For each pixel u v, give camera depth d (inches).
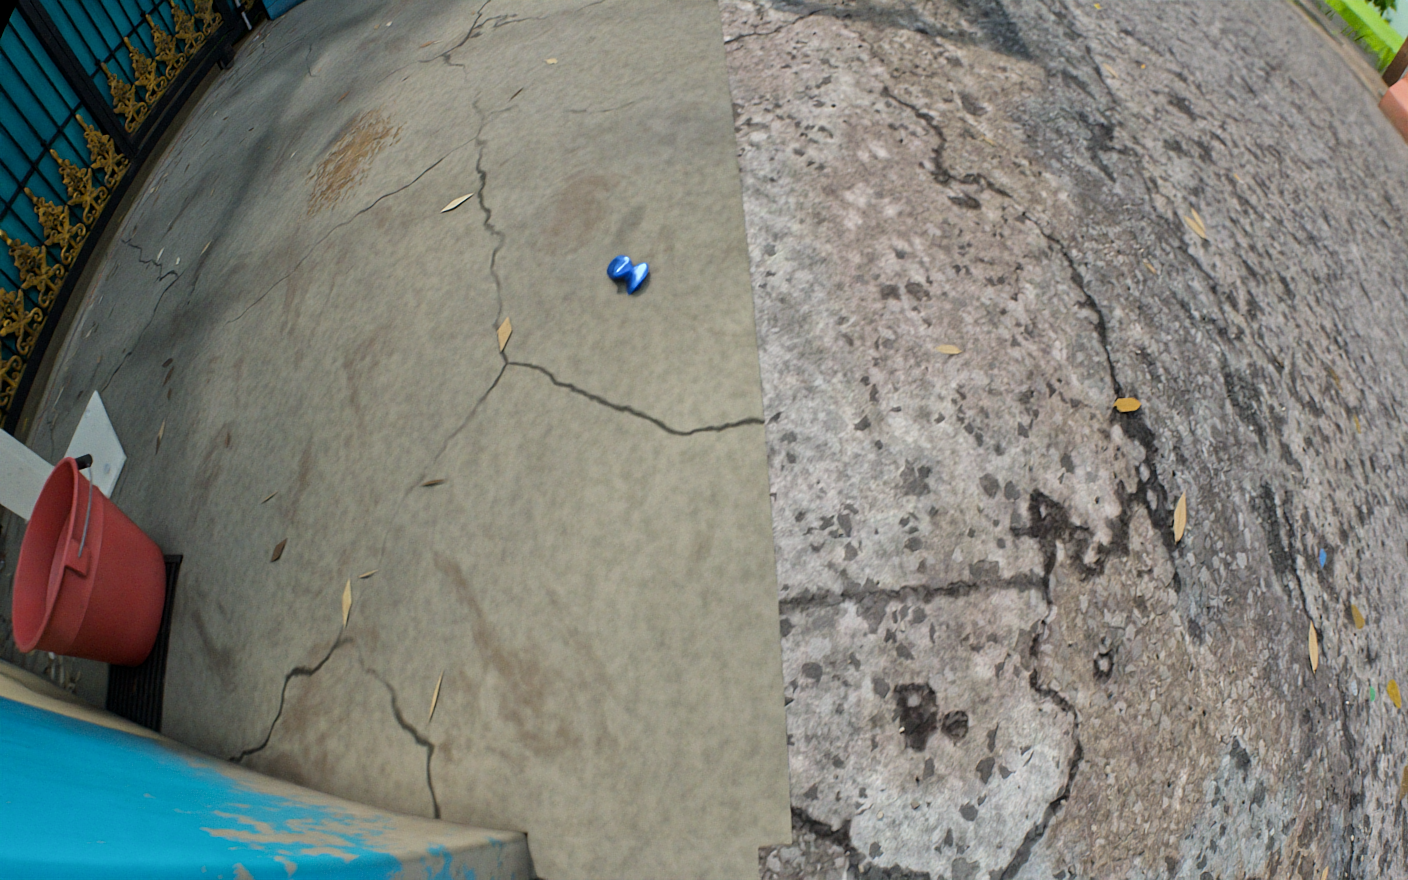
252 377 27.22
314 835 9.49
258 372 27.30
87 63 28.37
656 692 20.06
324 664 20.63
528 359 25.58
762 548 21.81
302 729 19.51
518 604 21.46
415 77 38.60
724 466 23.10
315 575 22.20
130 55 34.96
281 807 11.64
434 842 12.83
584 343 25.69
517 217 29.33
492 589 21.72
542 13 40.38
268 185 36.05
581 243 28.10
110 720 15.20
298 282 29.86
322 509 23.43
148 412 27.72
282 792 14.66
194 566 22.63
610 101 33.12
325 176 34.38
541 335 26.04
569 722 19.75
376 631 21.18
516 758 19.26
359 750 19.25
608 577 21.69
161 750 13.34
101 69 30.87
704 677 20.18
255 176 37.41
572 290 26.93
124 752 9.63
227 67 56.83
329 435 24.97
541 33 38.61
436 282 28.04
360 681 20.36
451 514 22.98
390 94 38.11
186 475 25.04
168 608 21.53
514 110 33.89
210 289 31.70
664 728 19.57
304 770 18.80
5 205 21.39
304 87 43.63
